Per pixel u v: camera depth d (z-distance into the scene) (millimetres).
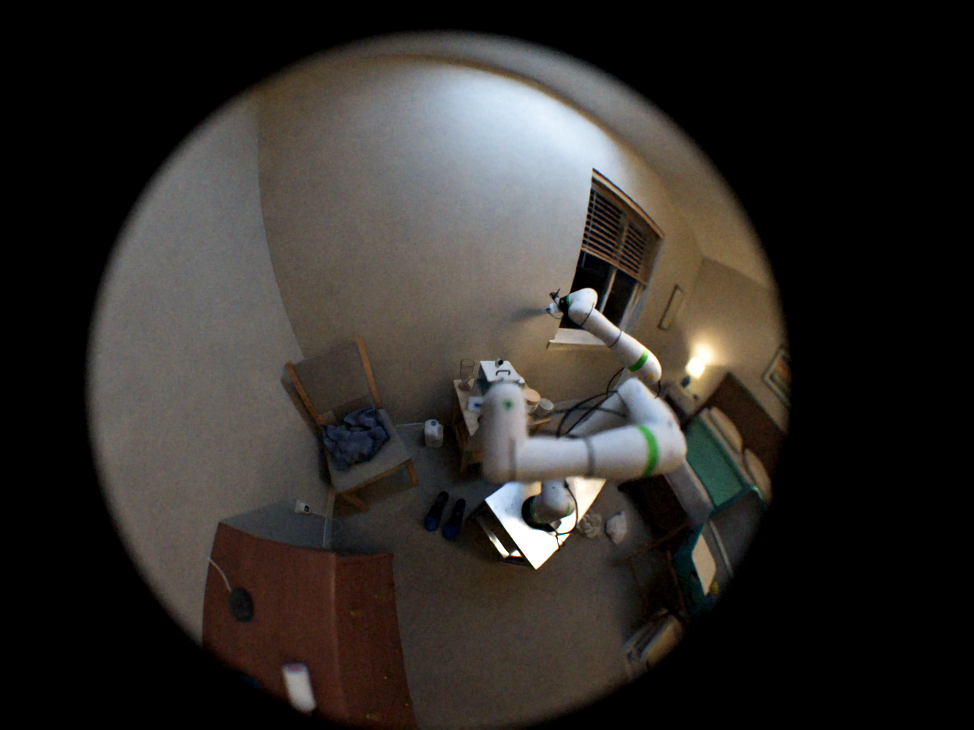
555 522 517
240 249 335
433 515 942
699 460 399
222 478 290
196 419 239
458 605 555
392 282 762
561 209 548
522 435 340
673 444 173
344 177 391
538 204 544
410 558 777
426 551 816
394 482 1168
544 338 1105
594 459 262
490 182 482
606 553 613
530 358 1208
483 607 535
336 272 671
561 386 1500
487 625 443
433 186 488
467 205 558
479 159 404
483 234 656
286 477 626
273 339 641
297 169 295
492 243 687
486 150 370
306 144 224
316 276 657
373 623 266
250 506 366
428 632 423
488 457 355
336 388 862
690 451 474
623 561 480
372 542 831
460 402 1011
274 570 188
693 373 915
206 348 284
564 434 355
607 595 381
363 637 186
